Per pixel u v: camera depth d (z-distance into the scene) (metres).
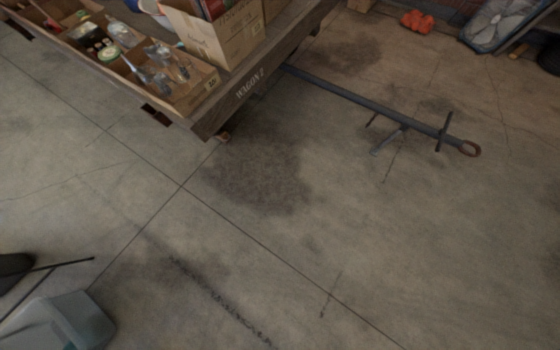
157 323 1.068
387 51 1.983
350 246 1.219
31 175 1.453
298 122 1.625
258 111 1.679
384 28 2.143
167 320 1.073
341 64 1.912
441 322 1.053
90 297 1.123
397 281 1.136
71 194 1.386
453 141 0.984
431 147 1.508
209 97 0.708
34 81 1.869
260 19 0.748
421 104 1.688
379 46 2.018
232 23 0.640
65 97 1.777
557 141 1.515
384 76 1.835
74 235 1.268
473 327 1.043
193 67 0.765
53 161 1.500
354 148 1.513
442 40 2.044
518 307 1.077
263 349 1.016
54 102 1.753
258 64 0.798
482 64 1.886
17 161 1.504
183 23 0.652
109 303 1.110
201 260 1.196
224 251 1.216
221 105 0.733
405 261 1.179
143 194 1.379
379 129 1.584
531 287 1.115
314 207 1.324
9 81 1.874
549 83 1.770
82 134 1.603
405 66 1.888
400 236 1.239
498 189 1.360
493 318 1.058
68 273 1.176
